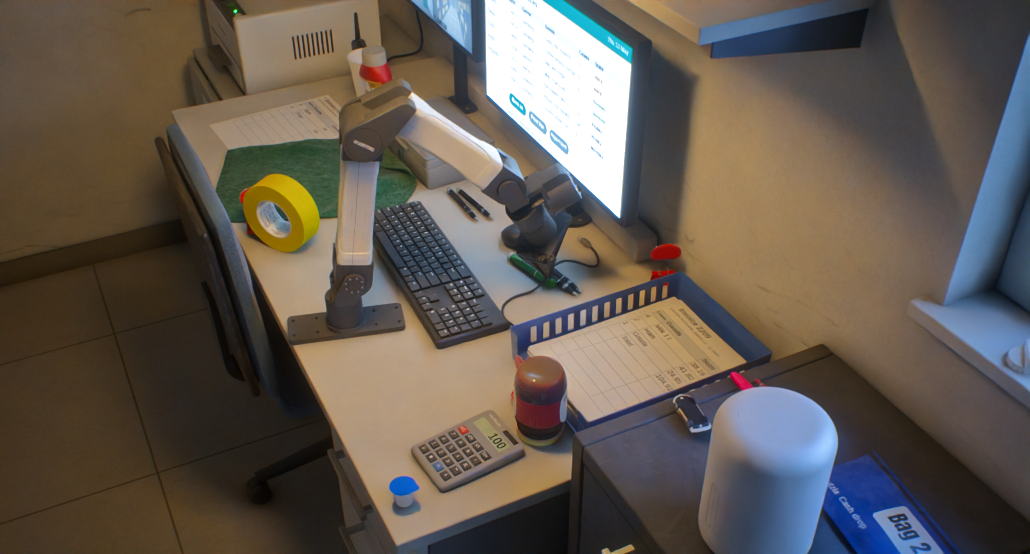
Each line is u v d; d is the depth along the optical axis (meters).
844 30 1.323
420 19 2.800
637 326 1.770
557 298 1.880
